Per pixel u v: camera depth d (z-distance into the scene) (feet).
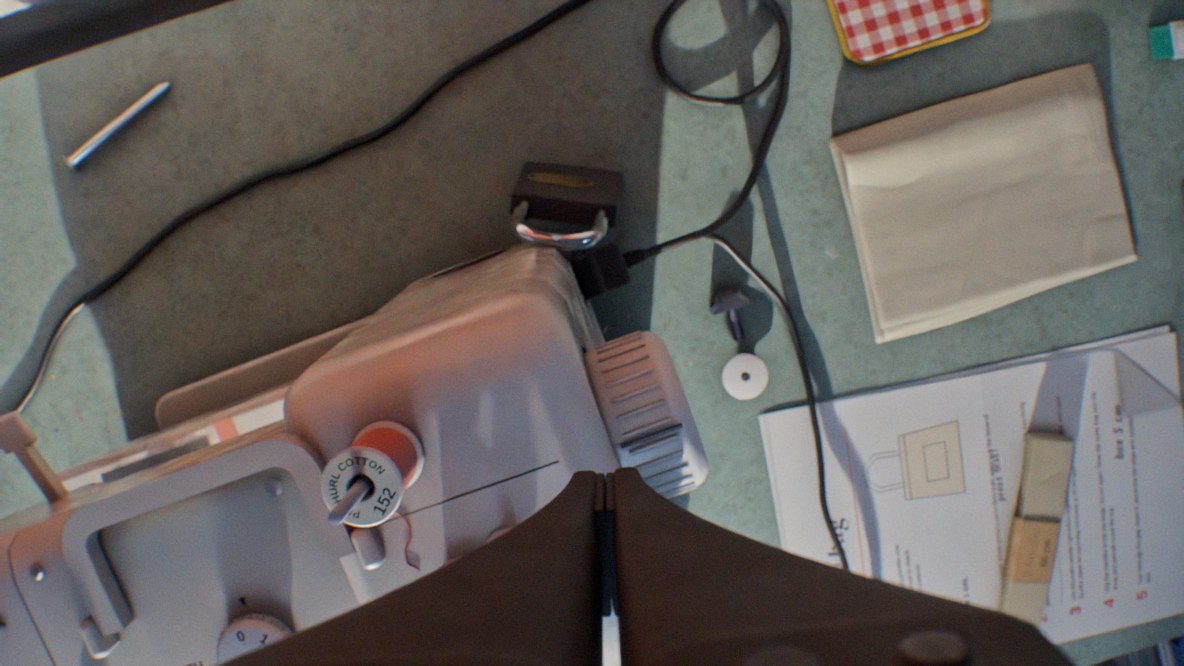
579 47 1.944
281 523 1.106
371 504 0.955
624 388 1.159
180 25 1.928
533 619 0.231
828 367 2.033
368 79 1.948
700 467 1.182
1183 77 1.957
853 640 0.196
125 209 1.977
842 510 2.070
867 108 1.963
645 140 1.969
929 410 2.044
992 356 2.033
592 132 1.966
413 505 1.091
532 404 1.077
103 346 2.015
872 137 1.928
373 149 1.967
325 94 1.951
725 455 2.056
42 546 1.121
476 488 1.089
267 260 1.995
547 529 0.325
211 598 1.118
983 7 1.922
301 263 1.996
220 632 1.124
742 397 2.009
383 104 1.955
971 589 2.097
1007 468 2.061
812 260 2.004
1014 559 2.046
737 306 1.972
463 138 1.966
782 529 2.077
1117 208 1.983
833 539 2.028
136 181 1.970
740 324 1.999
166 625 1.123
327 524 1.071
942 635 0.189
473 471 1.086
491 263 1.648
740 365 2.000
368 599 1.113
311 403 1.096
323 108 1.955
